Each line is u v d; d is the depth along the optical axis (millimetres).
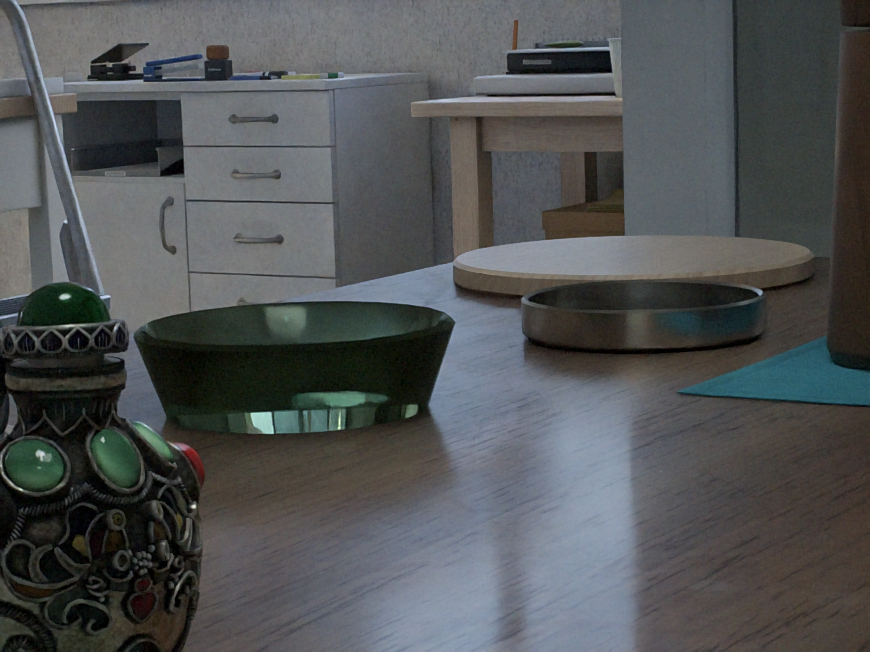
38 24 5430
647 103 1795
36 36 5439
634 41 1795
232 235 4677
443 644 444
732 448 635
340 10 4948
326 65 4989
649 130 1797
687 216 1784
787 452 627
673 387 743
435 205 4885
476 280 1017
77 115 4986
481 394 741
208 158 4683
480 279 1014
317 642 449
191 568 388
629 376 768
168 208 4760
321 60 4995
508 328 898
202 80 4703
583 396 731
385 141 4692
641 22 1788
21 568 364
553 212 4311
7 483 367
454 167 4164
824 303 944
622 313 816
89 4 5335
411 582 494
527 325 852
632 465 615
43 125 3195
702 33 1752
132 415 722
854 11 750
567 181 4557
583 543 526
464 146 4146
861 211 754
